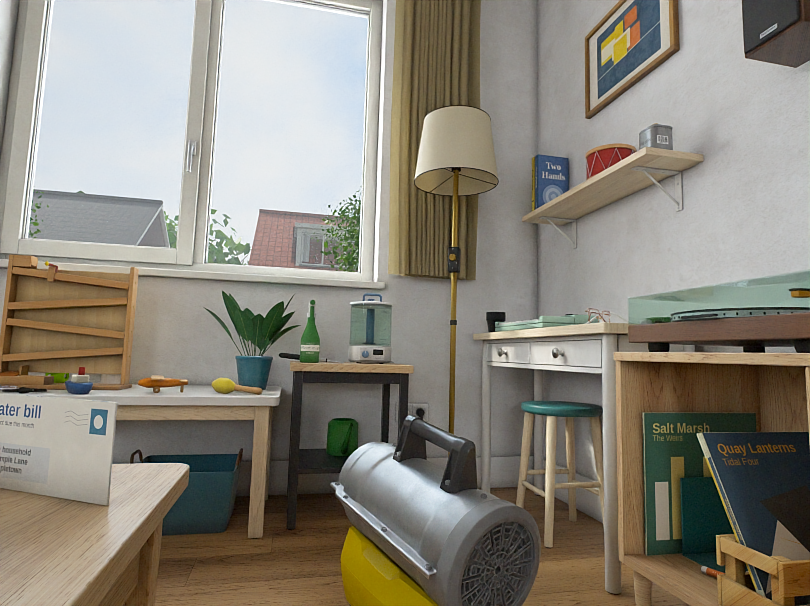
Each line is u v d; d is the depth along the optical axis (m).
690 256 1.535
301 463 1.810
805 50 1.124
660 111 1.696
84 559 0.406
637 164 1.542
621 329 1.339
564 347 1.586
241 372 1.901
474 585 0.909
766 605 0.821
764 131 1.312
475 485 1.040
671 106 1.647
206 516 1.643
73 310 1.825
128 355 1.822
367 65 2.553
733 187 1.397
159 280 2.097
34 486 0.578
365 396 2.243
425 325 2.337
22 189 2.106
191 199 2.255
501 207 2.483
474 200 2.373
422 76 2.315
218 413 1.633
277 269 2.332
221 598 1.221
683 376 1.208
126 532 0.467
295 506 1.710
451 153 1.900
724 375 1.234
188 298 2.115
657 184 1.574
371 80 2.526
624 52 1.886
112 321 1.846
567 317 1.779
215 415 1.630
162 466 0.729
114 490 0.602
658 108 1.706
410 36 2.324
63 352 1.768
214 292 2.141
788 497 0.950
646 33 1.770
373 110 2.513
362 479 1.171
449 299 2.376
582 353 1.487
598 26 2.042
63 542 0.439
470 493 1.000
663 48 1.683
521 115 2.558
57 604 0.334
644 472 1.146
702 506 1.155
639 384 1.179
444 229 2.270
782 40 1.092
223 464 1.925
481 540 0.909
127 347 1.810
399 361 2.293
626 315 1.814
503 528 0.942
